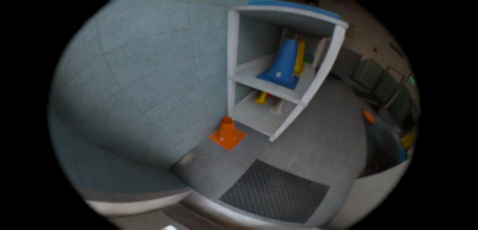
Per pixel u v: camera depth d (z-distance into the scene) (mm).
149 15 101
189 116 494
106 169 117
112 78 149
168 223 129
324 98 1166
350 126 823
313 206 320
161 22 145
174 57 264
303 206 342
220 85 549
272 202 406
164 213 193
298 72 586
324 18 111
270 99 953
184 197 419
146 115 298
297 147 700
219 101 635
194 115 521
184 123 491
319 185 445
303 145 709
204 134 721
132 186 149
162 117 363
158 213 170
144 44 164
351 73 1567
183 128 504
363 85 1350
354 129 788
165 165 521
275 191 465
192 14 180
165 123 390
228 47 379
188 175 543
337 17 96
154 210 182
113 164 164
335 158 590
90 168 62
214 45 345
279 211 345
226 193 465
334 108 1032
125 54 142
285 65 411
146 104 280
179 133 497
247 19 342
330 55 201
